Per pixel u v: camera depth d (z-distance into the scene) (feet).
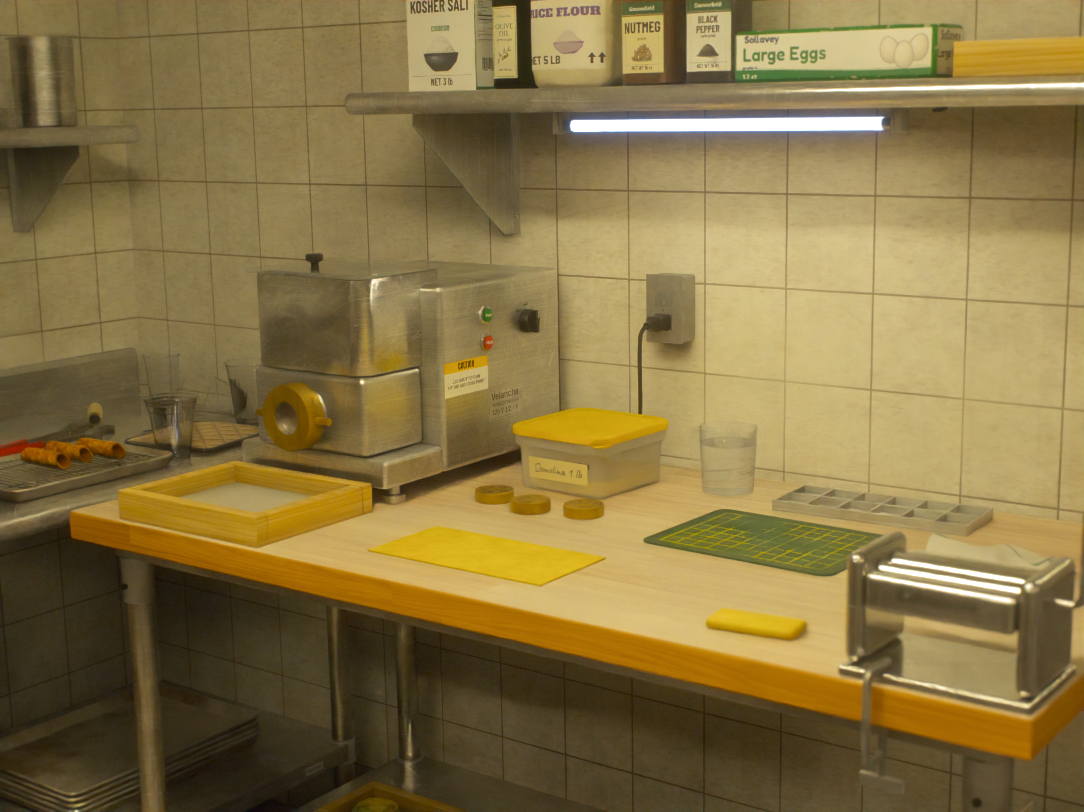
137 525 7.738
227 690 11.529
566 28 8.026
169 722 10.349
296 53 10.073
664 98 7.379
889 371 7.995
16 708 10.935
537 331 8.657
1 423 10.337
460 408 8.326
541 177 9.088
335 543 7.347
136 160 11.163
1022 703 5.161
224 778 9.838
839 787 8.574
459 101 8.104
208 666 11.613
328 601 7.237
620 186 8.776
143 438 9.622
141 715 8.239
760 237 8.307
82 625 11.319
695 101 7.286
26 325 10.690
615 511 7.830
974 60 6.535
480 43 8.468
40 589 10.996
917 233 7.785
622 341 8.940
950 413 7.837
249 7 10.254
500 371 8.572
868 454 8.142
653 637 5.984
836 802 8.601
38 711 11.086
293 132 10.204
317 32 9.936
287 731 10.561
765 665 5.698
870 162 7.871
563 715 9.657
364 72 9.758
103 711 10.521
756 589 6.542
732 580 6.670
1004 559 6.518
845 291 8.067
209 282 10.918
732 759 8.963
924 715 5.351
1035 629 5.131
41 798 9.317
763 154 8.217
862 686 5.398
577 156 8.915
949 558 5.611
